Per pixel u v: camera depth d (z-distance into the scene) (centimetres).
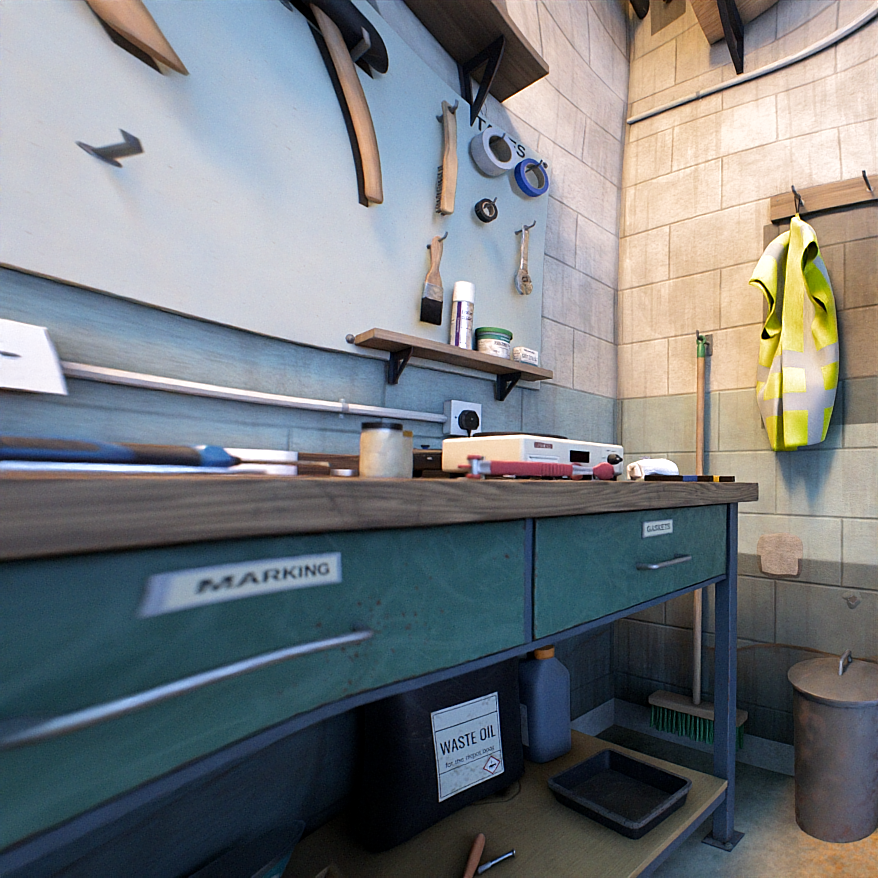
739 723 145.1
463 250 120.7
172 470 32.9
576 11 155.4
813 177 144.1
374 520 41.6
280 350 87.4
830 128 141.3
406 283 107.5
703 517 102.7
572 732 133.5
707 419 160.7
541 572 64.8
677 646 165.3
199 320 81.4
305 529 36.2
